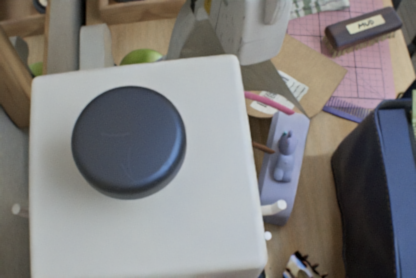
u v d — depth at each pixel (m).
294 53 0.757
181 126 0.196
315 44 0.768
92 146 0.192
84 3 0.866
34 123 0.228
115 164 0.189
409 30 1.827
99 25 0.487
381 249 0.516
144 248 0.208
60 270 0.204
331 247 0.659
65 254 0.206
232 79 0.236
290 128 0.636
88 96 0.233
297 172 0.615
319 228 0.669
